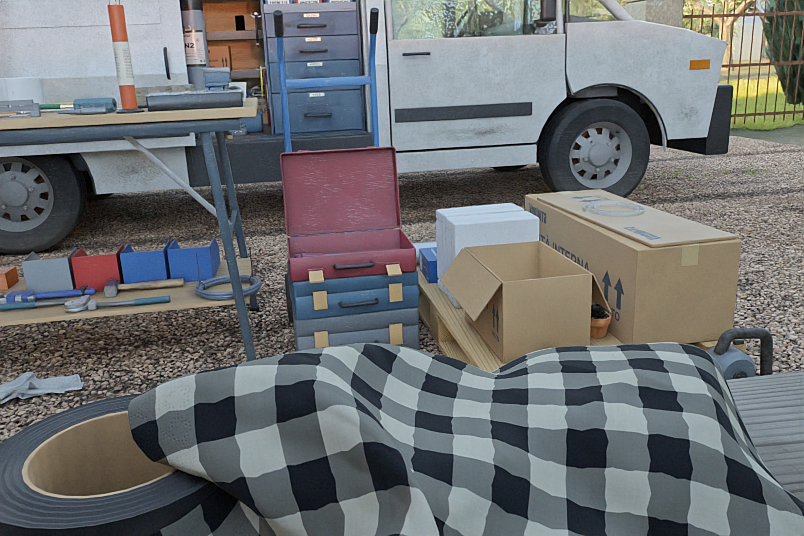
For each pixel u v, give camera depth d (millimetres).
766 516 316
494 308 2037
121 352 2577
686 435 329
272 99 4210
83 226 4731
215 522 306
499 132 4307
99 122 2072
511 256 2351
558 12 4211
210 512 304
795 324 2592
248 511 316
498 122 4289
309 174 2618
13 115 2203
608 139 4522
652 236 2066
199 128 2156
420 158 4274
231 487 294
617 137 4556
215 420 307
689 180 5512
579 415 344
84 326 2852
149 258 2540
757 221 4135
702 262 2024
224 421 306
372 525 272
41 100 2552
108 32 3697
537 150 4797
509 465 315
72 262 2494
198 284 2456
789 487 369
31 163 3926
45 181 4002
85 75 3711
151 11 3713
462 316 2389
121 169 3967
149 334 2772
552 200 2633
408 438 321
